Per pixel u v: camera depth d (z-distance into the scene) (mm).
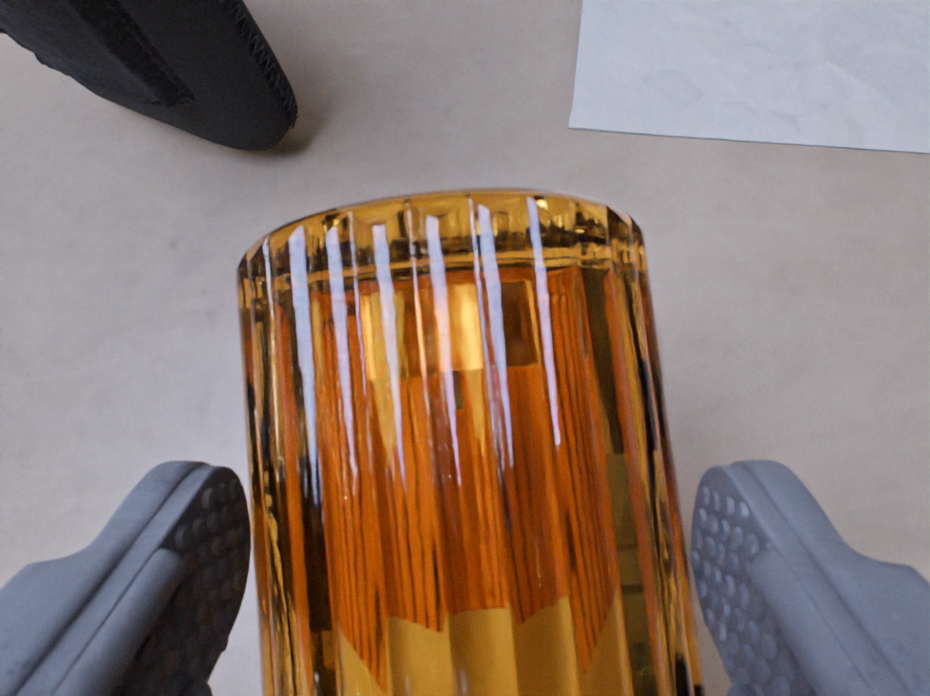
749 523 83
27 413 233
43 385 236
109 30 177
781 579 71
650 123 246
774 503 83
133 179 257
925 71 244
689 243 233
